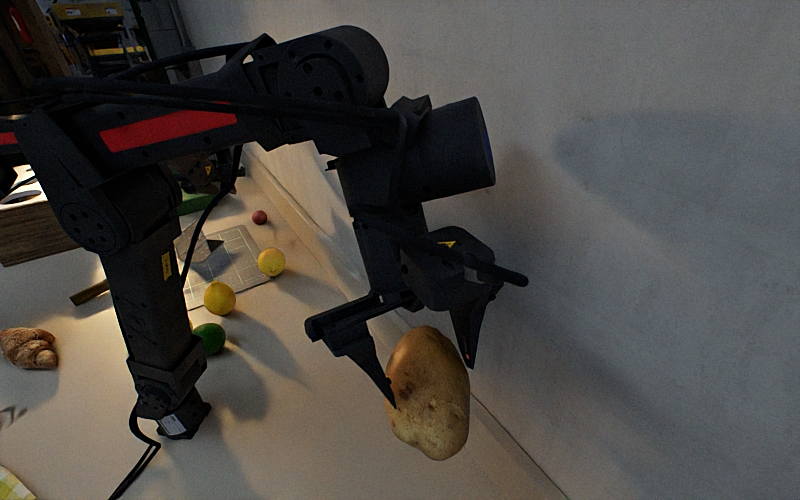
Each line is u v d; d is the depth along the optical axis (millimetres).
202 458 539
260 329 742
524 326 366
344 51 231
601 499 352
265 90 258
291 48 236
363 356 290
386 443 544
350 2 443
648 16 198
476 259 179
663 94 203
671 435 267
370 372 302
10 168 673
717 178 195
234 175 377
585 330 302
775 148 173
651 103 209
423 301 235
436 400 319
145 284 394
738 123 181
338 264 776
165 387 488
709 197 201
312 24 553
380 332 687
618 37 213
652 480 294
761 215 185
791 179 172
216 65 1355
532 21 254
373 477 507
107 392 638
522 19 260
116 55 8780
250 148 1315
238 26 915
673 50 193
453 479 500
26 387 655
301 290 833
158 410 506
